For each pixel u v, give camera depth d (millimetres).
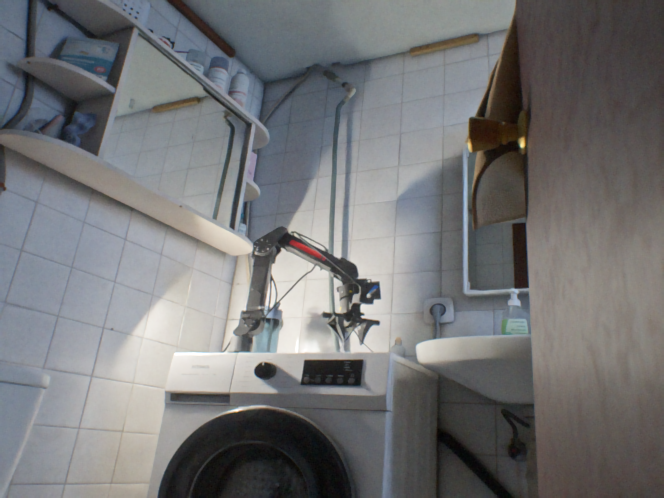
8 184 1529
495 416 1698
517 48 950
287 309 2127
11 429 1246
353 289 1777
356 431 1419
